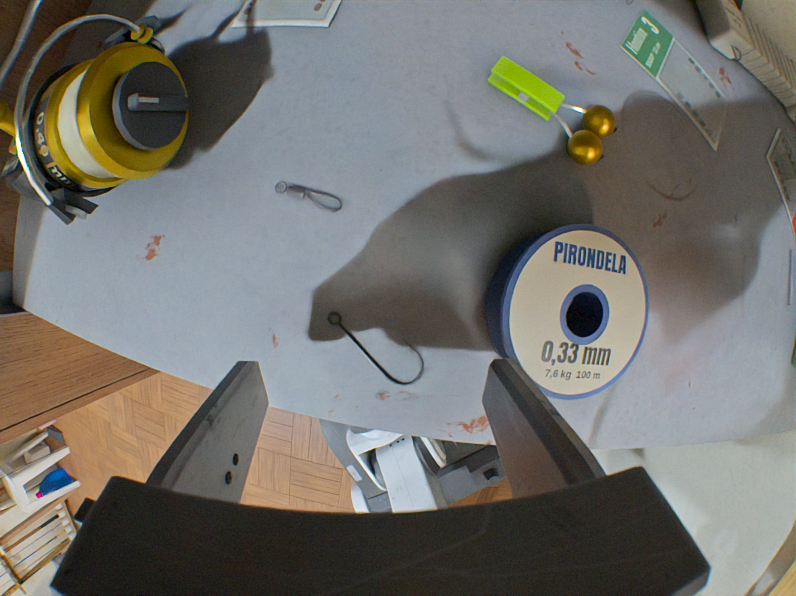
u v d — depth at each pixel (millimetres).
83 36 108
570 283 102
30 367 170
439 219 123
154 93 75
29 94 109
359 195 122
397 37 114
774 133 109
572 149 109
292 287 126
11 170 67
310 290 126
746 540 248
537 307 103
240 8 111
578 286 103
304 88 117
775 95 101
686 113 112
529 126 118
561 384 106
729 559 262
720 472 388
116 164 76
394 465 678
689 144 115
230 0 110
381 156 120
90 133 62
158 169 98
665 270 123
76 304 128
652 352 127
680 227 121
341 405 131
